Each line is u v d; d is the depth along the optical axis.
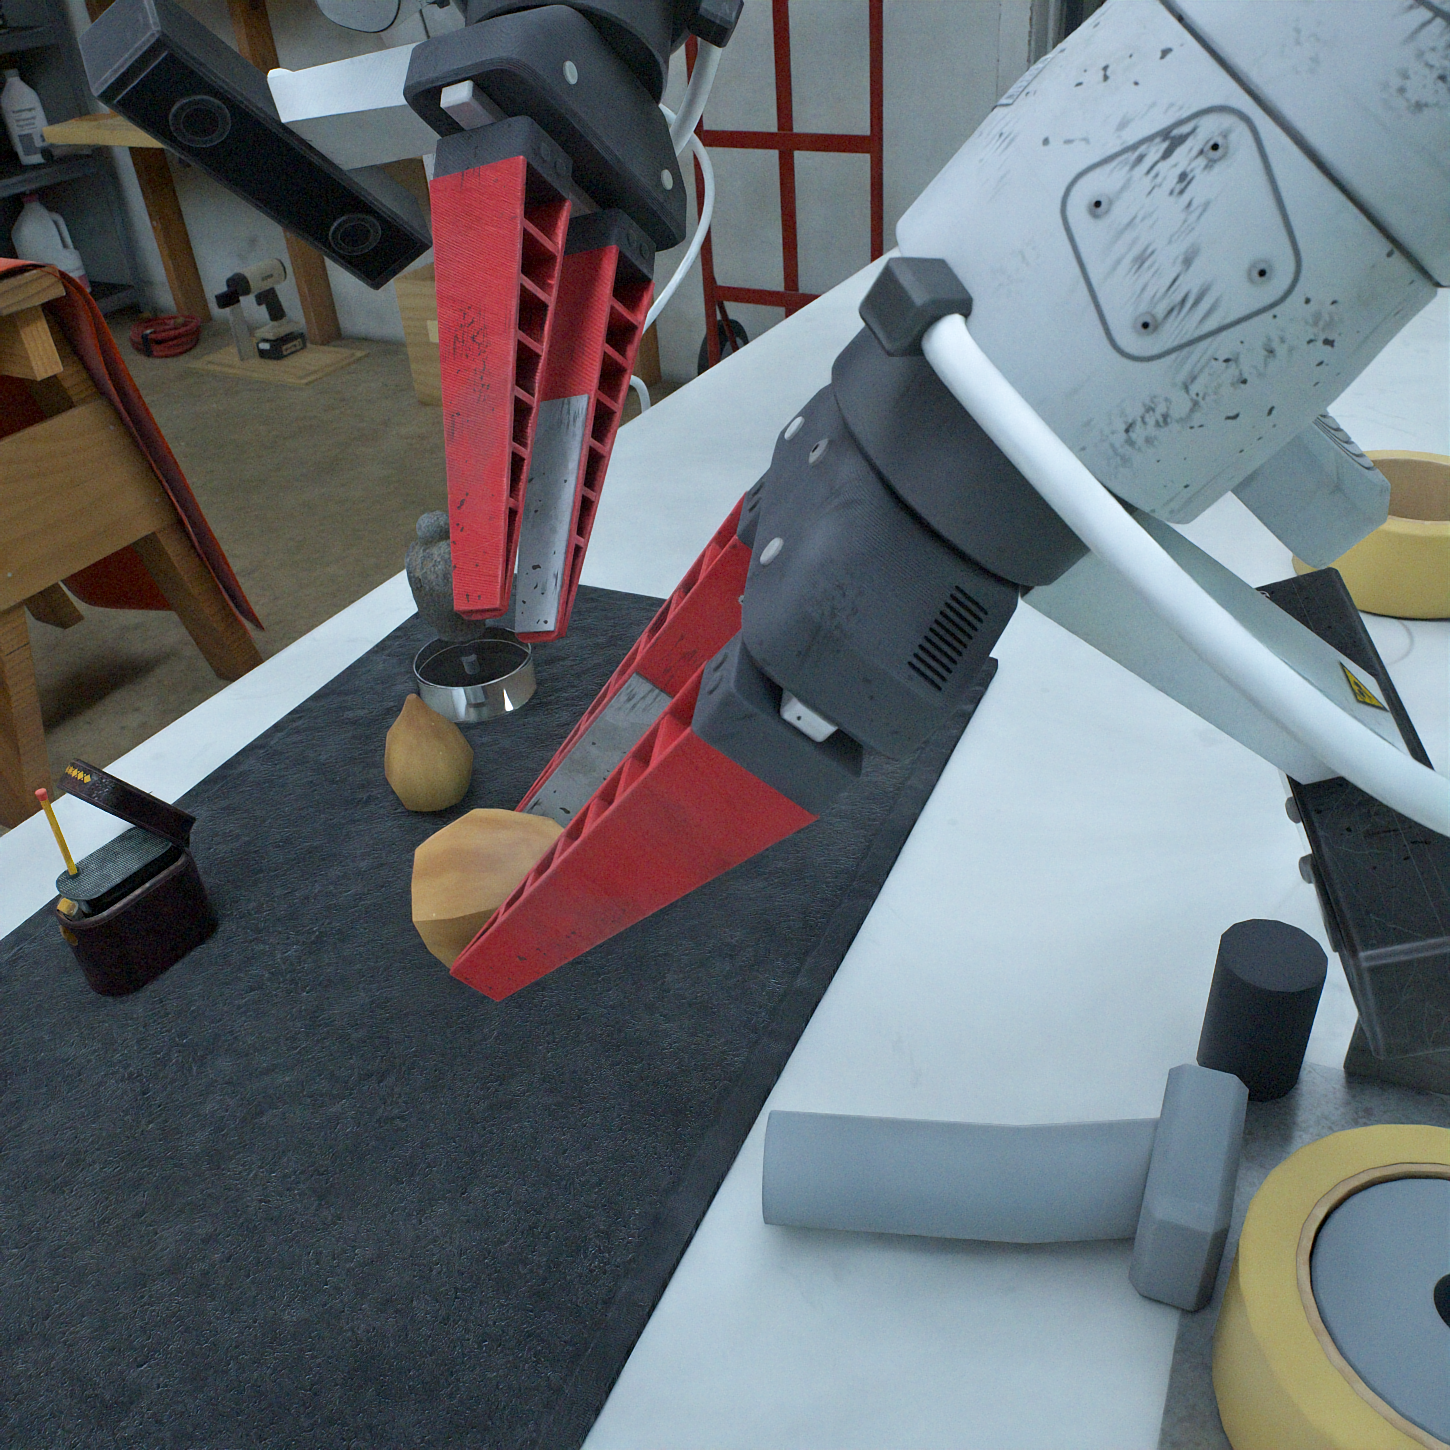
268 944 0.502
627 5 0.353
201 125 0.394
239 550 2.525
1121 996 0.457
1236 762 0.563
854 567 0.221
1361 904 0.236
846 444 0.234
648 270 0.385
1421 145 0.173
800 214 2.747
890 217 2.653
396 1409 0.348
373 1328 0.367
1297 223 0.180
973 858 0.523
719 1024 0.453
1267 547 0.720
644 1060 0.442
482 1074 0.442
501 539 0.330
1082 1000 0.457
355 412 3.114
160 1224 0.401
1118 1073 0.430
